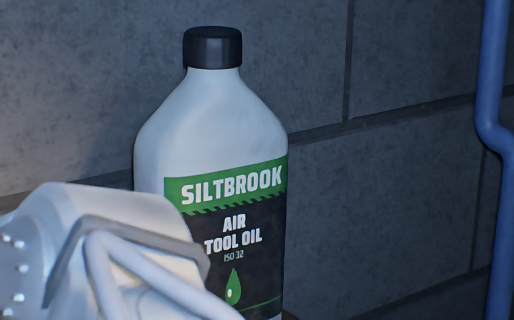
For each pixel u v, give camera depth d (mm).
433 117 937
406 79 899
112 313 241
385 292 965
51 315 272
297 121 825
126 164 728
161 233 278
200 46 642
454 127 962
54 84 671
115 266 271
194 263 289
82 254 268
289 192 843
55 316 269
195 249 284
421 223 971
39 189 293
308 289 893
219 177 656
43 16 651
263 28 775
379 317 973
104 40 687
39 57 658
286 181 699
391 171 920
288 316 775
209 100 646
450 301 1041
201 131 645
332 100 845
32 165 677
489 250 1061
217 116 651
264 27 775
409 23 880
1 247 287
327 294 912
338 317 931
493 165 1022
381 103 887
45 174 686
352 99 863
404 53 887
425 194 962
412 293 994
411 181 943
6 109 653
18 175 673
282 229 708
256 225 687
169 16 716
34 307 272
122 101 710
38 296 271
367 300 951
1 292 281
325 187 870
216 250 673
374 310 968
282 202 699
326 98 839
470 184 1005
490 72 881
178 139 639
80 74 682
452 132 962
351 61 852
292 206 850
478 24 943
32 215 291
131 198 295
